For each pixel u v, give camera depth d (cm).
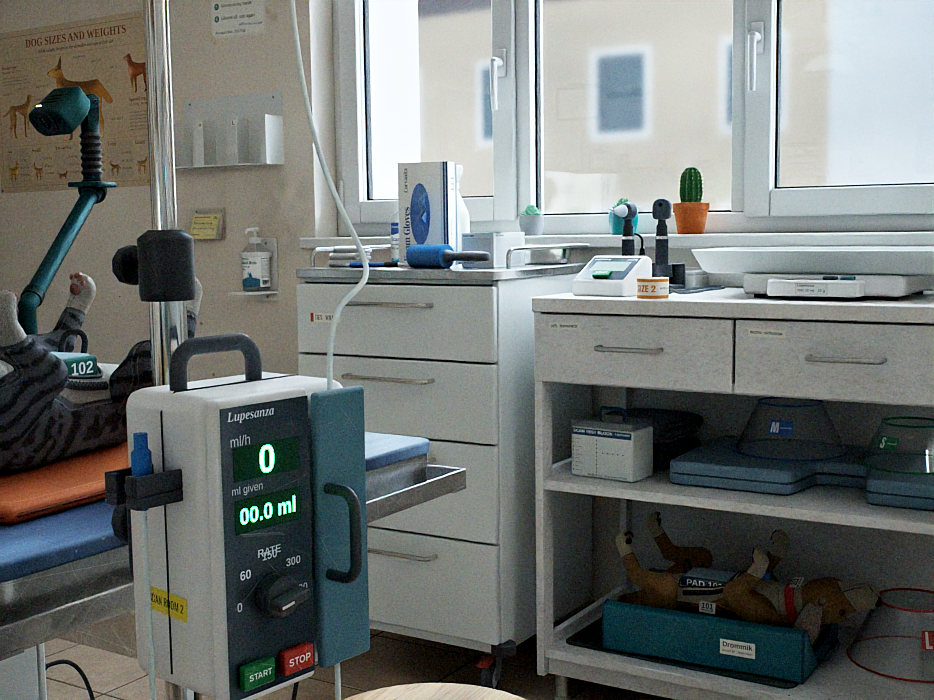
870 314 206.3
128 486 74.3
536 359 243.7
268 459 76.9
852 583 234.2
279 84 332.4
